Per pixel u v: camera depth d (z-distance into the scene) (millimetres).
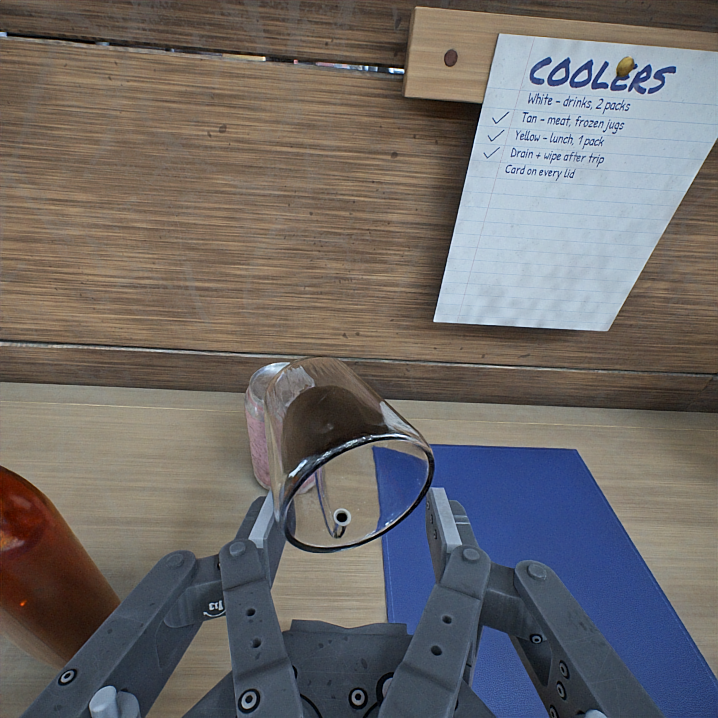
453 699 78
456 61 274
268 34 289
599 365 483
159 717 244
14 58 295
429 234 380
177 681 258
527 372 490
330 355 469
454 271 370
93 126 322
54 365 474
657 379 500
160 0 278
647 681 274
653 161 314
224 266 398
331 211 366
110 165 340
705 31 292
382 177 348
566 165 314
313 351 465
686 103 290
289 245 386
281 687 79
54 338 450
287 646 96
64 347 458
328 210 366
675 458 448
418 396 513
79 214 365
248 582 114
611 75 279
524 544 349
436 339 456
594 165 315
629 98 288
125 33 288
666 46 272
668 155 311
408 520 360
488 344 461
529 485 401
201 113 317
